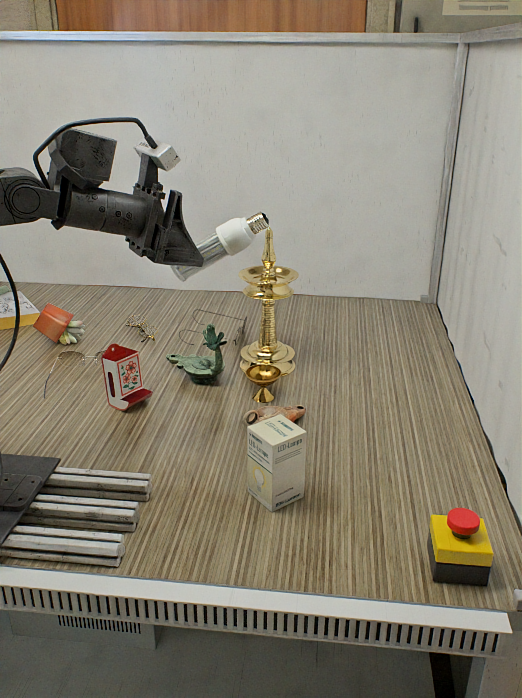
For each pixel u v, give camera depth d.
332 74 1.556
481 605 0.786
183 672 1.447
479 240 1.277
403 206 1.663
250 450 0.947
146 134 0.833
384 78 1.547
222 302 1.735
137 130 1.662
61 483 0.965
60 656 1.482
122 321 1.607
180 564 0.845
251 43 1.547
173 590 0.808
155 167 0.860
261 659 1.479
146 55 1.585
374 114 1.583
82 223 0.830
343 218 1.696
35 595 0.817
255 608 0.783
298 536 0.896
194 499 0.968
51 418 1.179
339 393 1.274
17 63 1.626
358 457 1.072
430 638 0.775
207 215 1.734
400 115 1.576
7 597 0.825
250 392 1.275
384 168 1.632
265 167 1.664
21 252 1.841
